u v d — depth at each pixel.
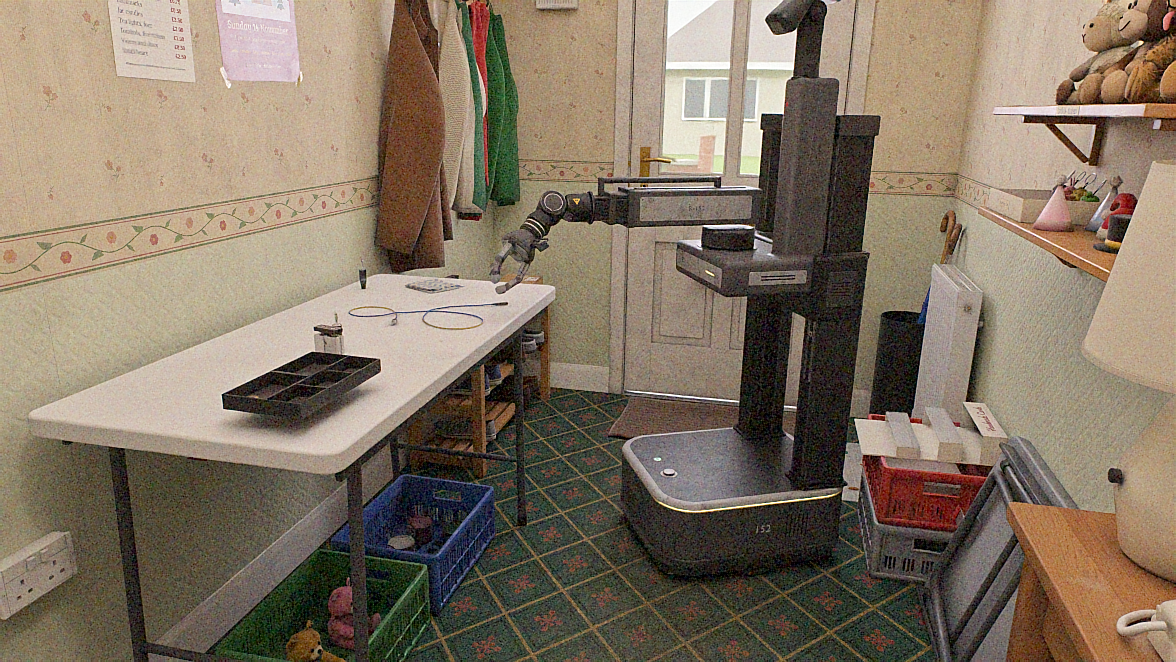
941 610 1.871
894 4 2.908
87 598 1.519
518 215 3.467
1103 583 0.816
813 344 2.066
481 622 1.978
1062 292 1.810
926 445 2.214
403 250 2.454
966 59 2.901
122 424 1.271
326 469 1.189
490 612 2.018
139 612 1.516
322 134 2.162
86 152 1.436
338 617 1.852
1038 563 0.861
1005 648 1.601
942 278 2.628
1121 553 0.872
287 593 1.845
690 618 2.008
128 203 1.538
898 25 2.923
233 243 1.844
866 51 2.959
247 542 1.987
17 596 1.333
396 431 1.417
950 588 1.958
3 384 1.316
